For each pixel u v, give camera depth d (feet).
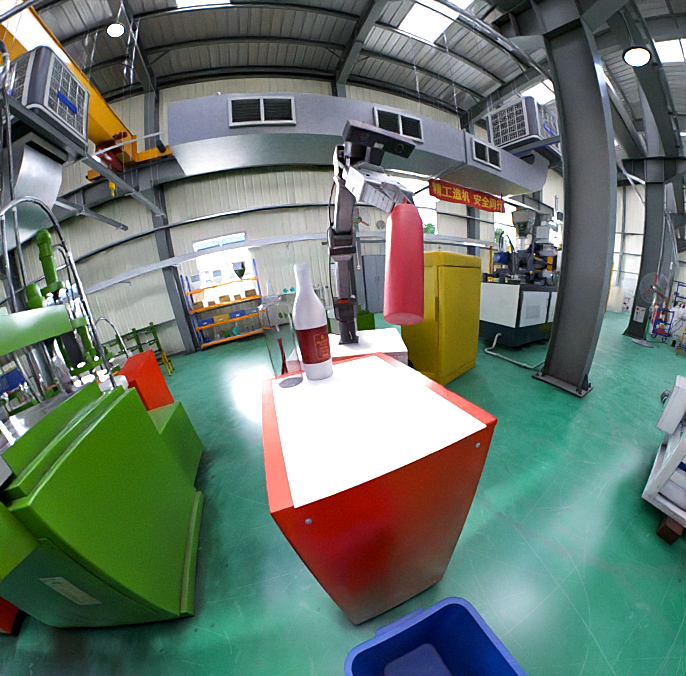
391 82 12.783
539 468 4.052
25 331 1.033
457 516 1.588
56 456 1.214
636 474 3.230
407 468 1.031
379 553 1.320
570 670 1.180
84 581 1.097
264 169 14.332
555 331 6.754
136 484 2.294
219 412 7.317
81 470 1.435
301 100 4.198
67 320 1.691
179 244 14.230
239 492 4.229
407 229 0.850
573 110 2.865
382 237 21.410
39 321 1.225
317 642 1.989
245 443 5.695
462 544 3.027
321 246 19.534
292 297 20.526
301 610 2.349
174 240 13.887
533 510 3.278
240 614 2.219
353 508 0.994
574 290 5.732
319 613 2.321
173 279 14.160
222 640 1.865
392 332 3.289
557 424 5.161
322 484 0.927
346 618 2.263
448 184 9.918
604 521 2.689
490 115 8.030
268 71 9.149
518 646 1.642
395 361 2.134
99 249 10.030
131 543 1.779
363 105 4.880
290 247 18.457
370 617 2.099
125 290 13.448
